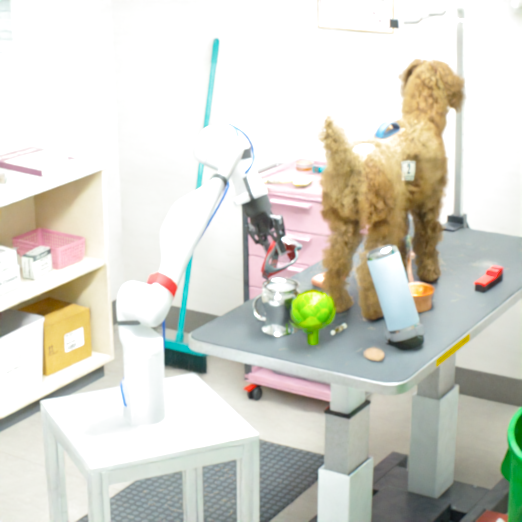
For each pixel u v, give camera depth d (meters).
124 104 5.668
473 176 4.750
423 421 4.022
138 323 3.073
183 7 5.361
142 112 5.619
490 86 4.624
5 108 5.168
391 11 4.786
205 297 5.648
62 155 5.069
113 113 5.692
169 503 4.307
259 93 5.238
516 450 2.852
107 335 5.282
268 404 5.018
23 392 4.985
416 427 4.043
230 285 5.552
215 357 5.481
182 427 3.123
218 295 5.603
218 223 5.514
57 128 5.422
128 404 3.149
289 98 5.158
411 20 3.776
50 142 5.400
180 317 5.350
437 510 3.913
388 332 3.411
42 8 5.255
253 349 3.358
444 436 4.039
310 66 5.065
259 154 5.307
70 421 3.184
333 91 5.029
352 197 3.404
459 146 4.172
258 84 5.230
